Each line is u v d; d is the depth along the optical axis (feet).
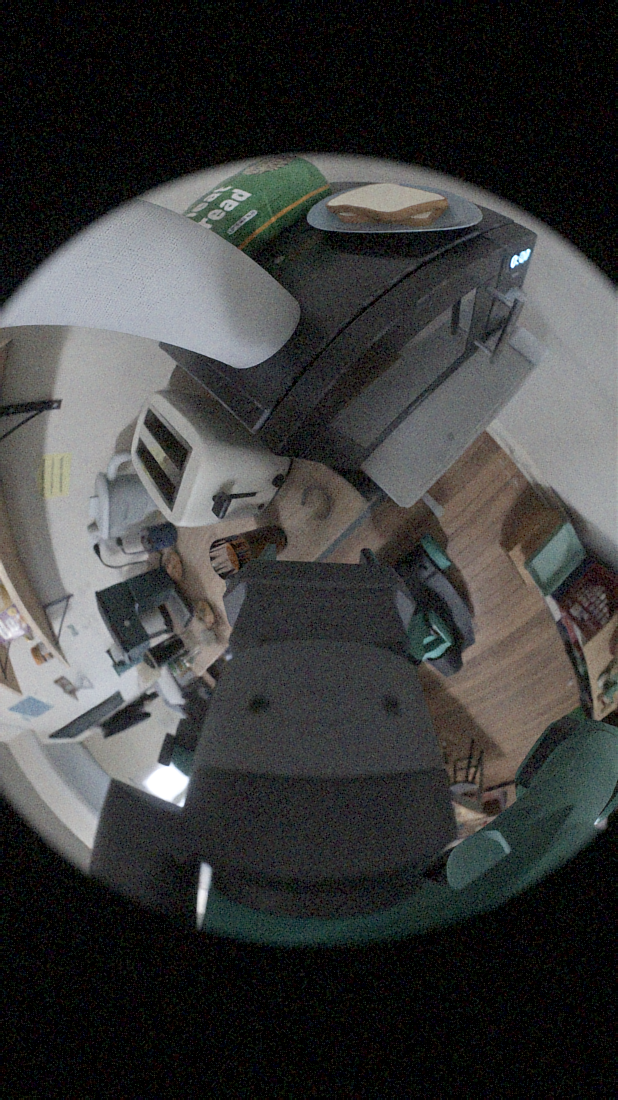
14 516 0.653
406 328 0.386
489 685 3.804
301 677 0.183
